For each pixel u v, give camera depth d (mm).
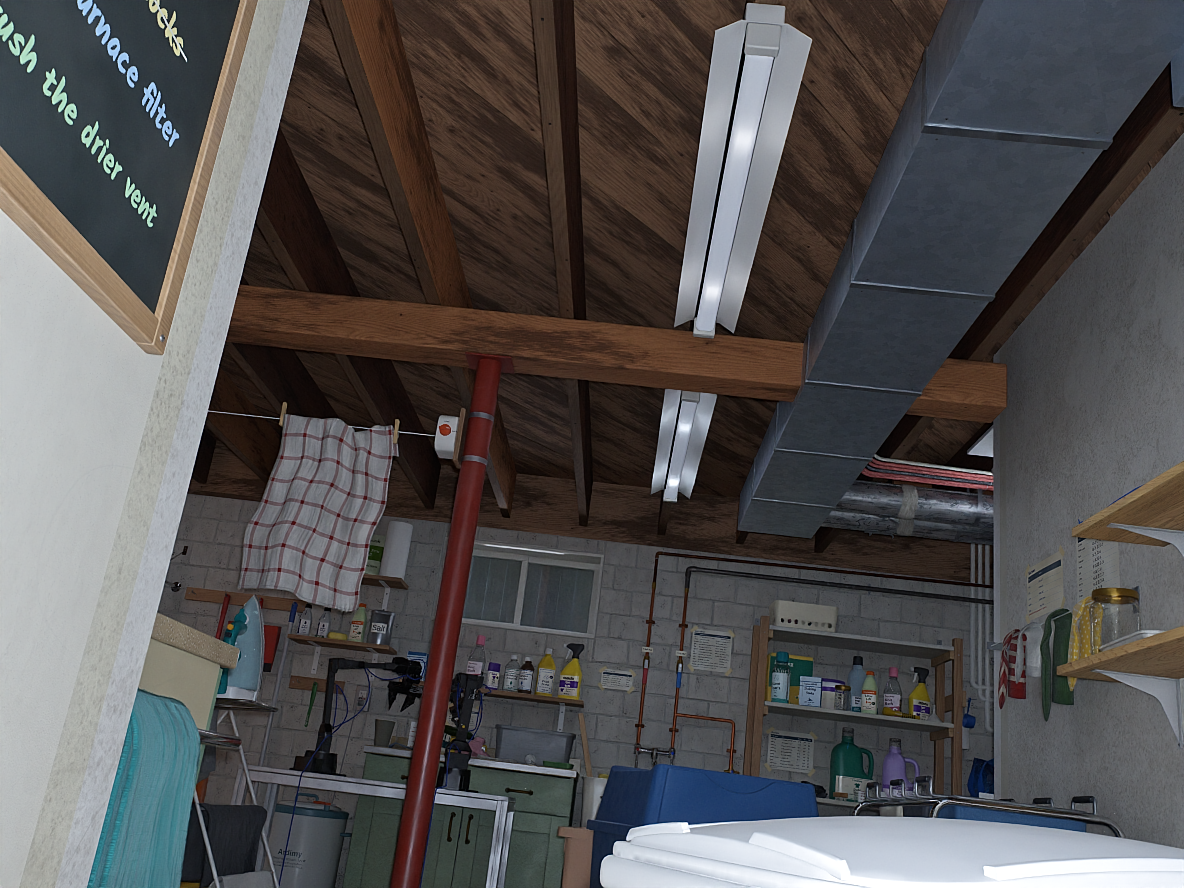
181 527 5406
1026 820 2352
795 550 5561
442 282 3255
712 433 4772
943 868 515
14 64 709
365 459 3164
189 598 5270
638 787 2741
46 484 820
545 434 5059
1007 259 2315
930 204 2150
